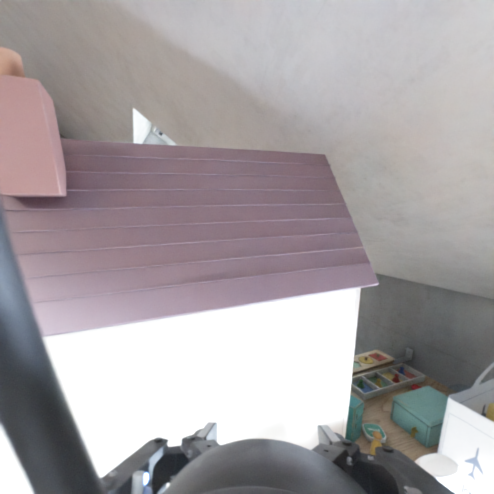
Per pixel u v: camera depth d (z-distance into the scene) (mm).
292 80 447
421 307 897
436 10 271
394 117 400
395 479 112
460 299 785
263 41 414
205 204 382
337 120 468
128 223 338
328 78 405
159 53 594
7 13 888
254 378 399
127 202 348
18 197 311
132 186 359
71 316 281
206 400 378
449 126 366
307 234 413
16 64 280
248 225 390
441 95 338
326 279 394
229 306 336
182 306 319
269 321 384
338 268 408
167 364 344
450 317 816
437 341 861
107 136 1659
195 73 582
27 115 280
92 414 324
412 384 813
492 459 397
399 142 435
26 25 886
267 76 471
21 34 983
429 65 316
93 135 1897
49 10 713
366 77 370
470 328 771
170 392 355
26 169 289
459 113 345
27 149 286
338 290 394
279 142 633
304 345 419
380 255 879
